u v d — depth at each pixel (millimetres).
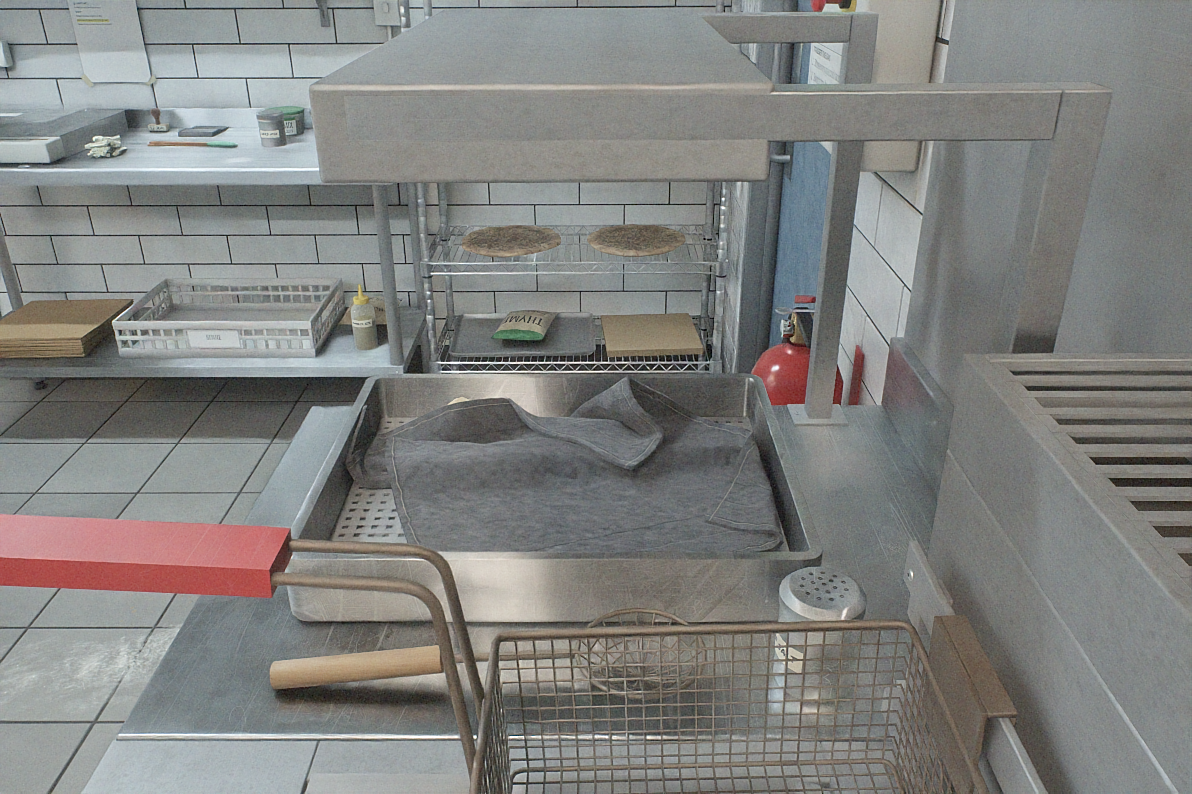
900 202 1309
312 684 818
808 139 584
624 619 899
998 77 967
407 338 3081
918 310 1208
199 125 3116
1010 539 551
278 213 3263
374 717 798
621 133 584
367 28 3000
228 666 854
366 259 3333
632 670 847
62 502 2775
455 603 543
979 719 507
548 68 631
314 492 973
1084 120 578
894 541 1021
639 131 583
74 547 500
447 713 802
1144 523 447
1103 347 766
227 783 738
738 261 2829
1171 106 676
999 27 964
